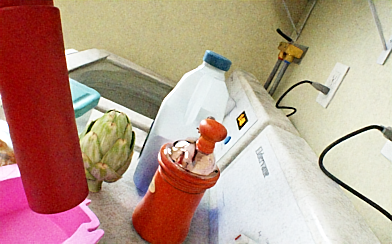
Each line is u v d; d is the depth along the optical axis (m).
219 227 0.434
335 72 0.686
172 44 1.241
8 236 0.284
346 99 0.604
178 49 1.247
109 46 1.256
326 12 0.910
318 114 0.702
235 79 1.064
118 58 1.133
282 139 0.476
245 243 0.313
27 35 0.184
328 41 0.811
